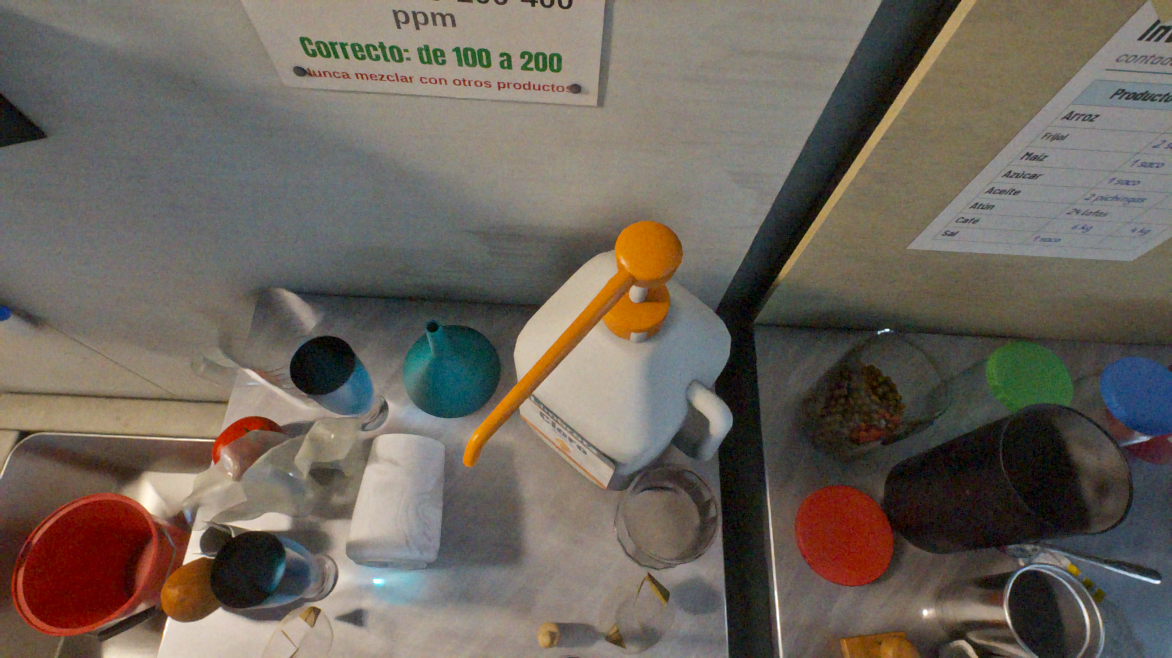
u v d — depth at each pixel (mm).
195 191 542
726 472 841
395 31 381
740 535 761
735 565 776
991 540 545
